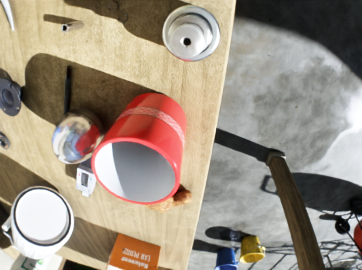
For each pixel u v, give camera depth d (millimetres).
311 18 858
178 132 195
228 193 1580
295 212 911
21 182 357
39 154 302
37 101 246
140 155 247
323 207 1645
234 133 1279
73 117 209
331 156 1320
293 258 2268
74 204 367
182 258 451
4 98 220
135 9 182
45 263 457
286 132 1245
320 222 1785
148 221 369
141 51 206
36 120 264
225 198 1614
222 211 1710
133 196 196
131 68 217
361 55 903
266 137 1277
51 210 306
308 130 1223
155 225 375
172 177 198
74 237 457
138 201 192
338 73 995
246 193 1569
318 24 867
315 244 743
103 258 510
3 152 314
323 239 2001
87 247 481
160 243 415
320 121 1179
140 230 391
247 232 1884
